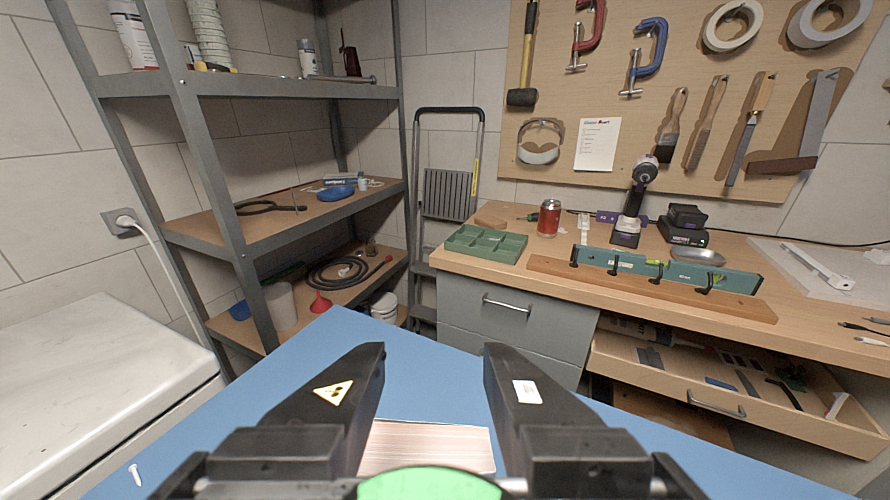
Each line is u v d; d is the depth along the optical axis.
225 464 0.080
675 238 0.907
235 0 1.044
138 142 0.886
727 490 0.397
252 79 0.734
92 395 0.508
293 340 0.657
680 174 0.984
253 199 1.191
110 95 0.734
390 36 1.263
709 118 0.863
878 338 0.549
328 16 1.351
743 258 0.833
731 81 0.847
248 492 0.078
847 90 0.787
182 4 0.918
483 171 1.323
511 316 0.851
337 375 0.131
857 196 0.855
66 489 0.438
